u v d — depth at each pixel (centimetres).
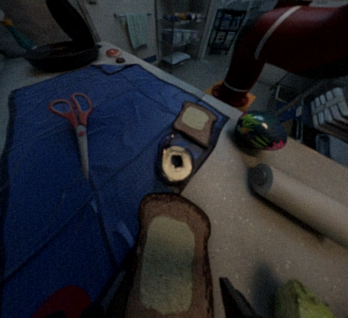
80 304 9.2
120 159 19.8
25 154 20.1
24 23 54.6
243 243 12.9
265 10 344.9
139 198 15.8
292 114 109.3
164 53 229.9
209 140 21.2
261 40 26.4
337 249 12.4
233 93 48.4
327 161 19.7
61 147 21.4
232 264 11.8
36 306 9.9
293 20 21.5
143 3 144.5
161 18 177.1
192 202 14.7
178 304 9.4
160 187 16.8
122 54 61.3
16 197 15.6
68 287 10.1
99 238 13.0
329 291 10.5
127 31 150.3
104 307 5.4
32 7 53.6
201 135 22.0
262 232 13.5
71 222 14.0
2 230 13.1
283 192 13.0
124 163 19.4
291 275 11.2
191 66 244.9
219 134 23.7
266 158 20.2
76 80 40.1
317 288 10.6
